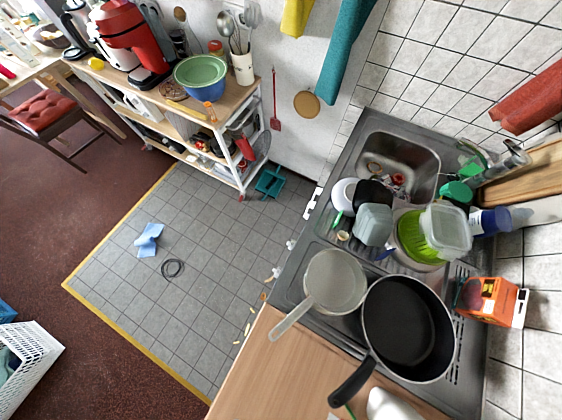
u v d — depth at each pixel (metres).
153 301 1.328
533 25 0.487
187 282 1.381
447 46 0.596
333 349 0.505
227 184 1.724
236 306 1.320
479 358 0.495
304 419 0.448
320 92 0.844
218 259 1.450
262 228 1.555
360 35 0.681
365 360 0.438
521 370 0.426
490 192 0.658
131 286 1.366
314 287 0.542
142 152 1.866
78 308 1.305
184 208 1.622
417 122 0.836
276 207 1.634
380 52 0.694
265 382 0.476
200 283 1.379
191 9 0.915
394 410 0.385
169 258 1.450
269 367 0.488
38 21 1.396
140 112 1.331
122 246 1.484
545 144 0.580
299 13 0.652
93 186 1.703
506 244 0.587
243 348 0.504
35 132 1.383
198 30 0.994
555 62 0.508
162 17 1.023
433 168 0.790
